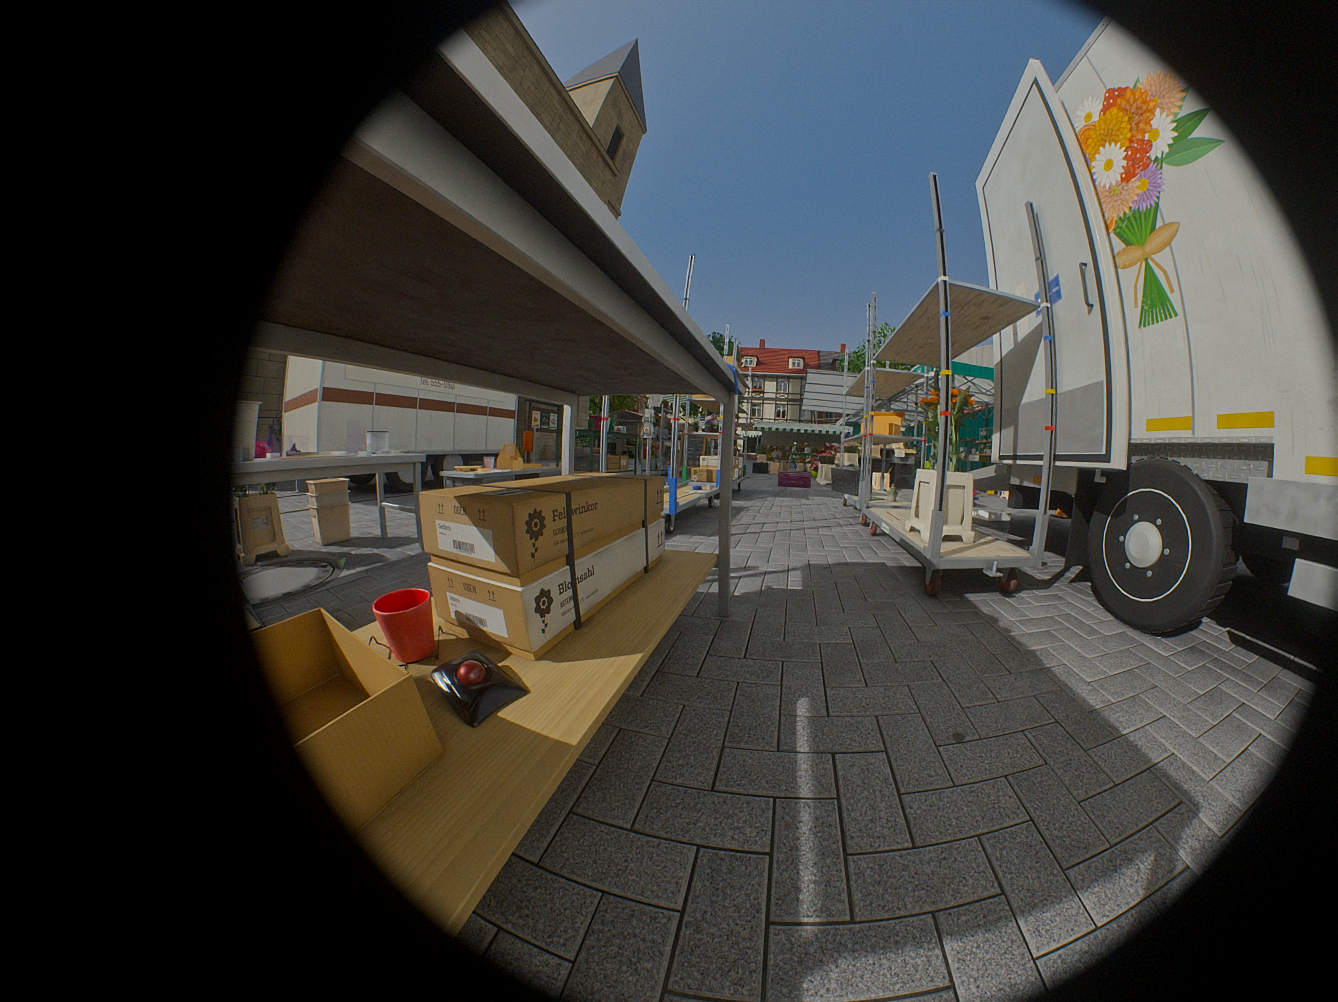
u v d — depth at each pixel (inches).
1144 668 24.83
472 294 11.10
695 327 20.44
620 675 17.12
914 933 7.49
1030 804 13.96
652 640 21.64
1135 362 34.29
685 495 104.47
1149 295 29.16
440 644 14.45
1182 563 26.80
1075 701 23.24
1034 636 37.26
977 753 19.87
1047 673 28.88
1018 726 21.93
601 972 4.31
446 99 2.19
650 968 5.21
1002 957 4.94
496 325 15.41
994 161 54.15
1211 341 20.78
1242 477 19.12
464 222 4.89
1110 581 39.73
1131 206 27.06
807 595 53.14
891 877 11.01
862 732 23.61
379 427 81.64
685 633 38.28
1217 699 15.23
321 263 3.98
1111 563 40.07
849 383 312.31
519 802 7.30
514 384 29.70
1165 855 5.81
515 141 4.22
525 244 7.07
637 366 28.68
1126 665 26.47
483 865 4.26
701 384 29.03
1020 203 48.32
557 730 11.69
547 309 14.64
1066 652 32.15
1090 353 36.90
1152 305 29.06
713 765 19.43
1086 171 28.51
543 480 26.85
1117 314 30.95
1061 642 34.65
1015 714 23.52
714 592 51.74
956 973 4.86
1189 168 14.77
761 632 40.43
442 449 119.89
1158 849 6.47
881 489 159.06
